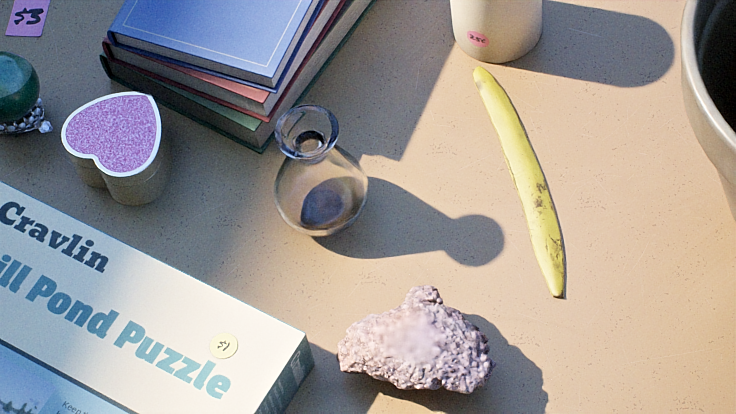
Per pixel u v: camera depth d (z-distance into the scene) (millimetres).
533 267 1172
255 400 1087
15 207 1183
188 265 1202
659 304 1147
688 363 1122
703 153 1205
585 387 1121
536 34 1257
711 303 1143
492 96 1243
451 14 1292
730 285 1149
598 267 1167
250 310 1121
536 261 1174
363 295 1175
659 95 1234
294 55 1208
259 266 1195
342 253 1194
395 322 1105
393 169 1225
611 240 1176
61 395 1104
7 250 1166
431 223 1199
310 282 1184
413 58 1274
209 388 1095
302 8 1205
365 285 1178
